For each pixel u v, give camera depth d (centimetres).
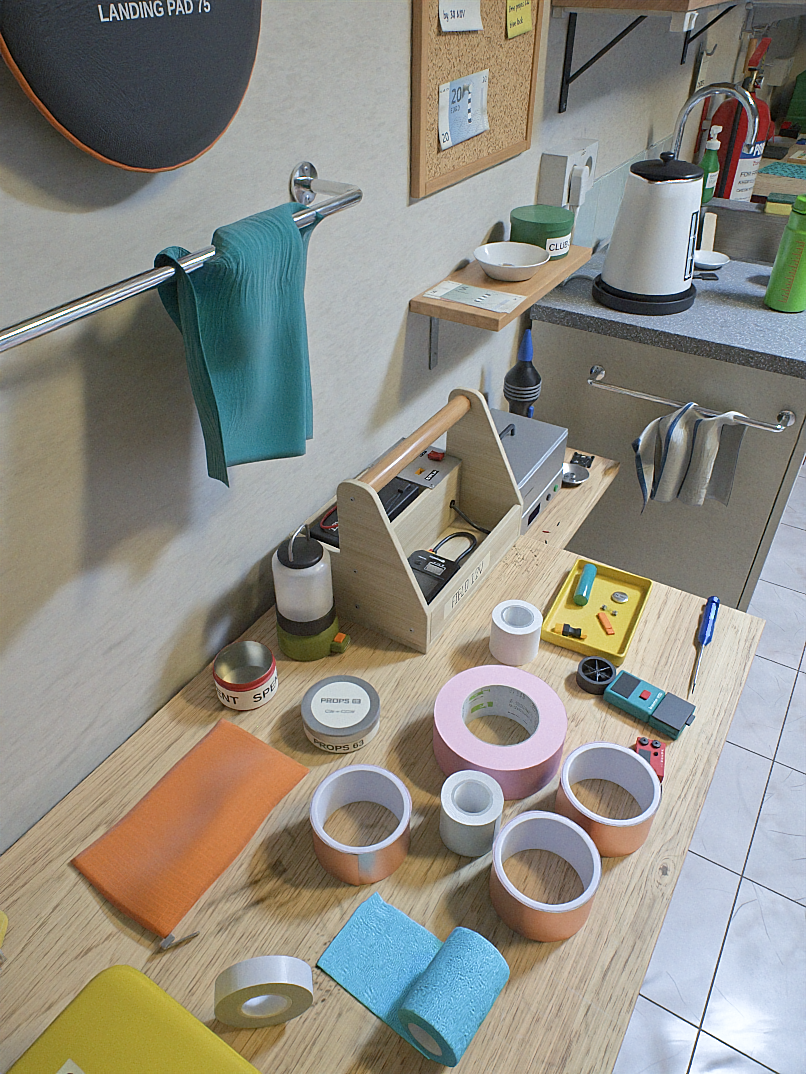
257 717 83.1
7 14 46.2
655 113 173.1
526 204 129.1
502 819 73.5
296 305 69.2
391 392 110.0
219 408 67.9
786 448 129.7
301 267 68.4
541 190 130.9
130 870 68.5
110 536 72.4
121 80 53.4
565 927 63.4
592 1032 59.2
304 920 66.0
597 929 65.4
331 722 78.8
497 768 72.3
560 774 77.5
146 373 69.8
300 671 88.3
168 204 65.9
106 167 59.7
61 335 61.1
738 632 93.3
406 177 95.8
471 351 129.0
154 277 56.8
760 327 130.9
